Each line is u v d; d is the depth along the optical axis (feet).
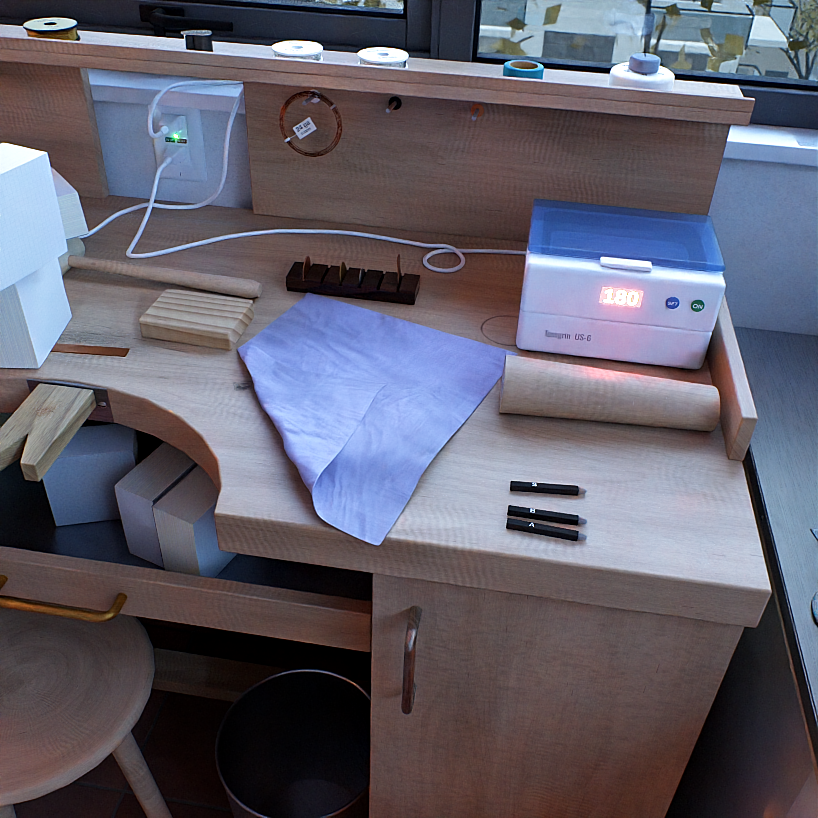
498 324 3.139
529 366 2.646
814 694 2.309
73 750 3.292
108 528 3.231
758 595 2.175
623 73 3.051
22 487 3.390
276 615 2.810
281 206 3.760
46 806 4.635
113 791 4.718
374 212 3.708
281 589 2.804
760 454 3.117
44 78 3.580
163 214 3.769
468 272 3.449
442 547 2.250
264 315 3.126
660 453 2.582
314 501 2.303
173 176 3.879
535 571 2.247
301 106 3.483
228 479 2.417
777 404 3.370
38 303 2.777
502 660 2.561
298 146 3.585
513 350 3.004
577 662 2.513
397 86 3.110
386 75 3.093
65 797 4.679
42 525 3.230
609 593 2.253
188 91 3.589
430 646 2.574
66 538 3.182
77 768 3.240
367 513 2.321
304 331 3.041
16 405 2.832
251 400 2.715
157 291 3.235
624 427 2.677
